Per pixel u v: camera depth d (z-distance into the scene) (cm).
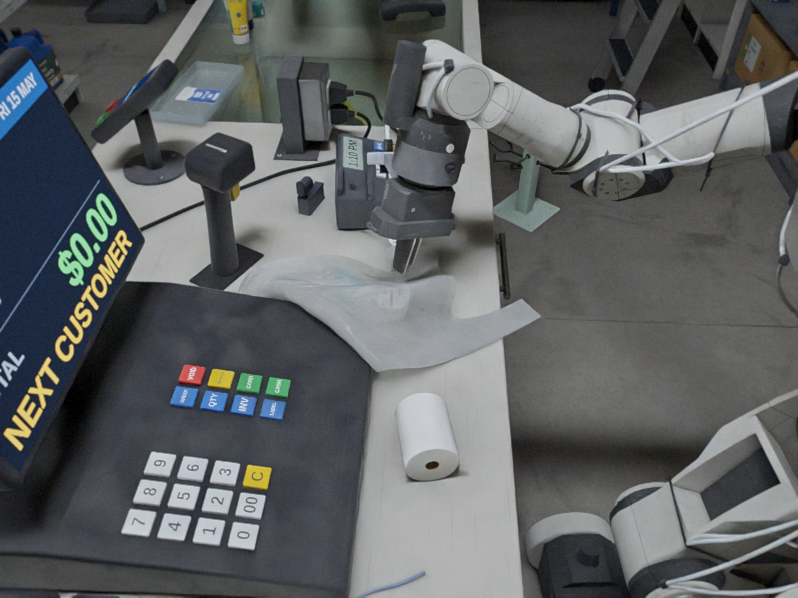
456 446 83.6
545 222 275.6
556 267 255.7
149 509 70.5
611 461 195.2
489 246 111.3
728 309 239.8
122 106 115.2
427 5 176.2
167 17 422.8
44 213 69.7
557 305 241.0
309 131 128.1
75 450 74.1
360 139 123.6
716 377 217.7
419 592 70.8
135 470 73.3
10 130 66.9
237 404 80.8
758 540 104.2
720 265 256.7
